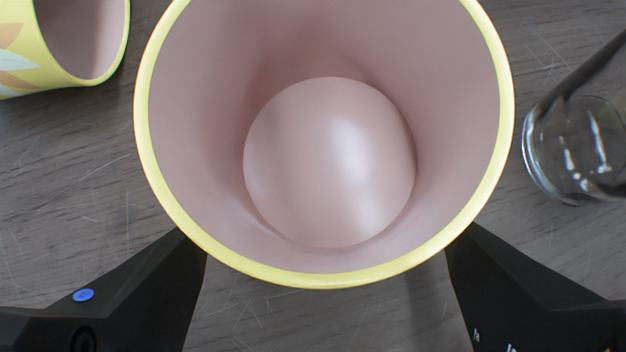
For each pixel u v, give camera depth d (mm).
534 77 190
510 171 184
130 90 199
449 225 85
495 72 90
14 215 193
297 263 96
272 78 166
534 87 190
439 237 84
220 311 181
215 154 140
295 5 124
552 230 179
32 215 192
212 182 126
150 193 191
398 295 179
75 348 61
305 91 180
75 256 188
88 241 189
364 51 152
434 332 176
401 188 173
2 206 194
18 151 198
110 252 187
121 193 191
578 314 60
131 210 190
